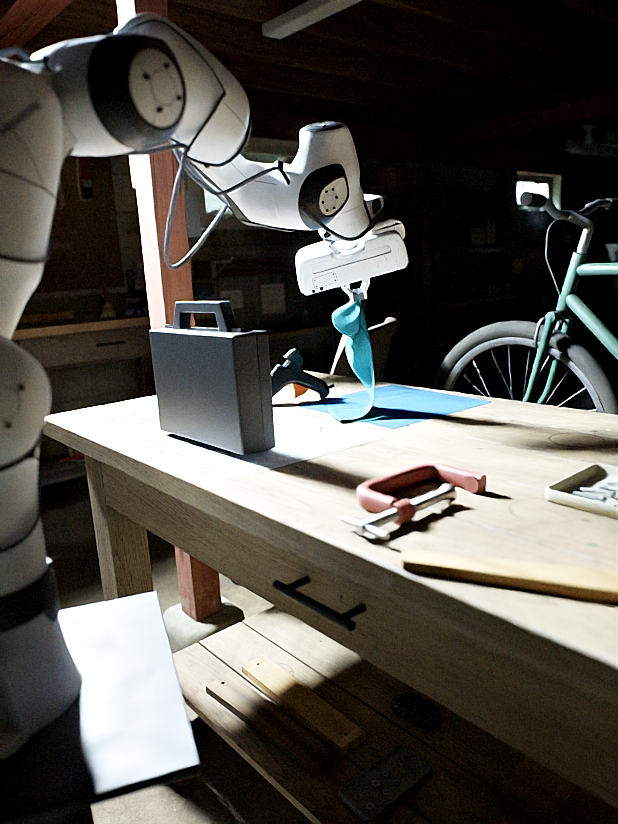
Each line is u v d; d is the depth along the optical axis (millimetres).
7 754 585
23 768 571
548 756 591
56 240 3377
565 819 1026
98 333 2963
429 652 685
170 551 2592
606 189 7236
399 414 1210
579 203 6887
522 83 3755
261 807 1340
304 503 790
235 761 1470
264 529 775
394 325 2088
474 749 1229
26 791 545
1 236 556
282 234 4367
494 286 5335
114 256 3595
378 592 637
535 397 4962
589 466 821
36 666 622
